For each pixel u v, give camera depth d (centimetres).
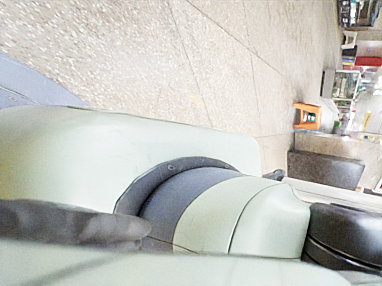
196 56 64.3
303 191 28.4
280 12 112.9
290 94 167.3
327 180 214.1
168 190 9.5
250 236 8.7
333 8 245.6
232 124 94.3
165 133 9.8
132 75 47.7
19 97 27.5
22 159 5.8
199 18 61.8
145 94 51.7
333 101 347.5
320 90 301.4
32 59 32.7
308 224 10.6
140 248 9.9
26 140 6.0
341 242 8.0
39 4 32.0
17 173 5.8
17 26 30.5
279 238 9.8
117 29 42.6
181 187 9.6
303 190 28.3
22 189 5.9
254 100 109.3
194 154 12.0
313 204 11.4
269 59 114.3
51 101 34.1
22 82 30.7
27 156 5.9
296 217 9.9
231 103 89.3
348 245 7.8
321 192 27.6
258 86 109.7
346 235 7.9
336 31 308.0
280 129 164.9
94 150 7.1
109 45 42.0
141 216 9.2
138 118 9.0
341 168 194.3
